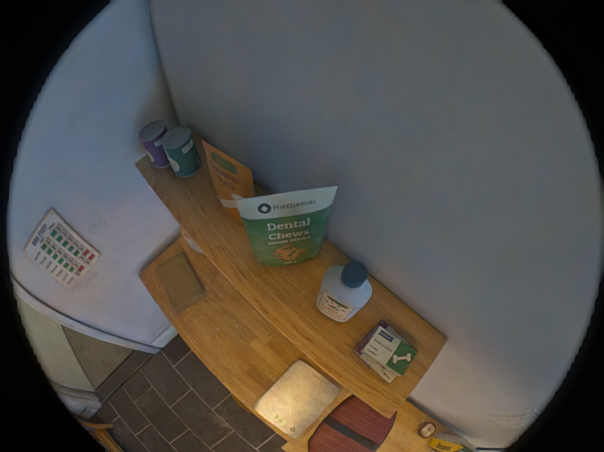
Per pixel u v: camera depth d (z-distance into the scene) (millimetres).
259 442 1379
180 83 577
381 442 934
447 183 267
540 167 165
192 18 352
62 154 480
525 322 277
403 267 438
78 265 716
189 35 399
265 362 902
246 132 515
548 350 250
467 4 115
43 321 1239
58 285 664
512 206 215
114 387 1422
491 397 483
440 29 155
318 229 448
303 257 524
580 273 162
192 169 627
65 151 485
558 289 203
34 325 1009
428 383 749
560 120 118
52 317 655
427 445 907
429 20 155
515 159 184
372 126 293
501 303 302
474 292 337
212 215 587
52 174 477
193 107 620
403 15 168
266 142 487
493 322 337
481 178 228
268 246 458
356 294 351
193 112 641
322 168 421
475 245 287
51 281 623
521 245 229
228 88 447
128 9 349
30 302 505
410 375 437
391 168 317
